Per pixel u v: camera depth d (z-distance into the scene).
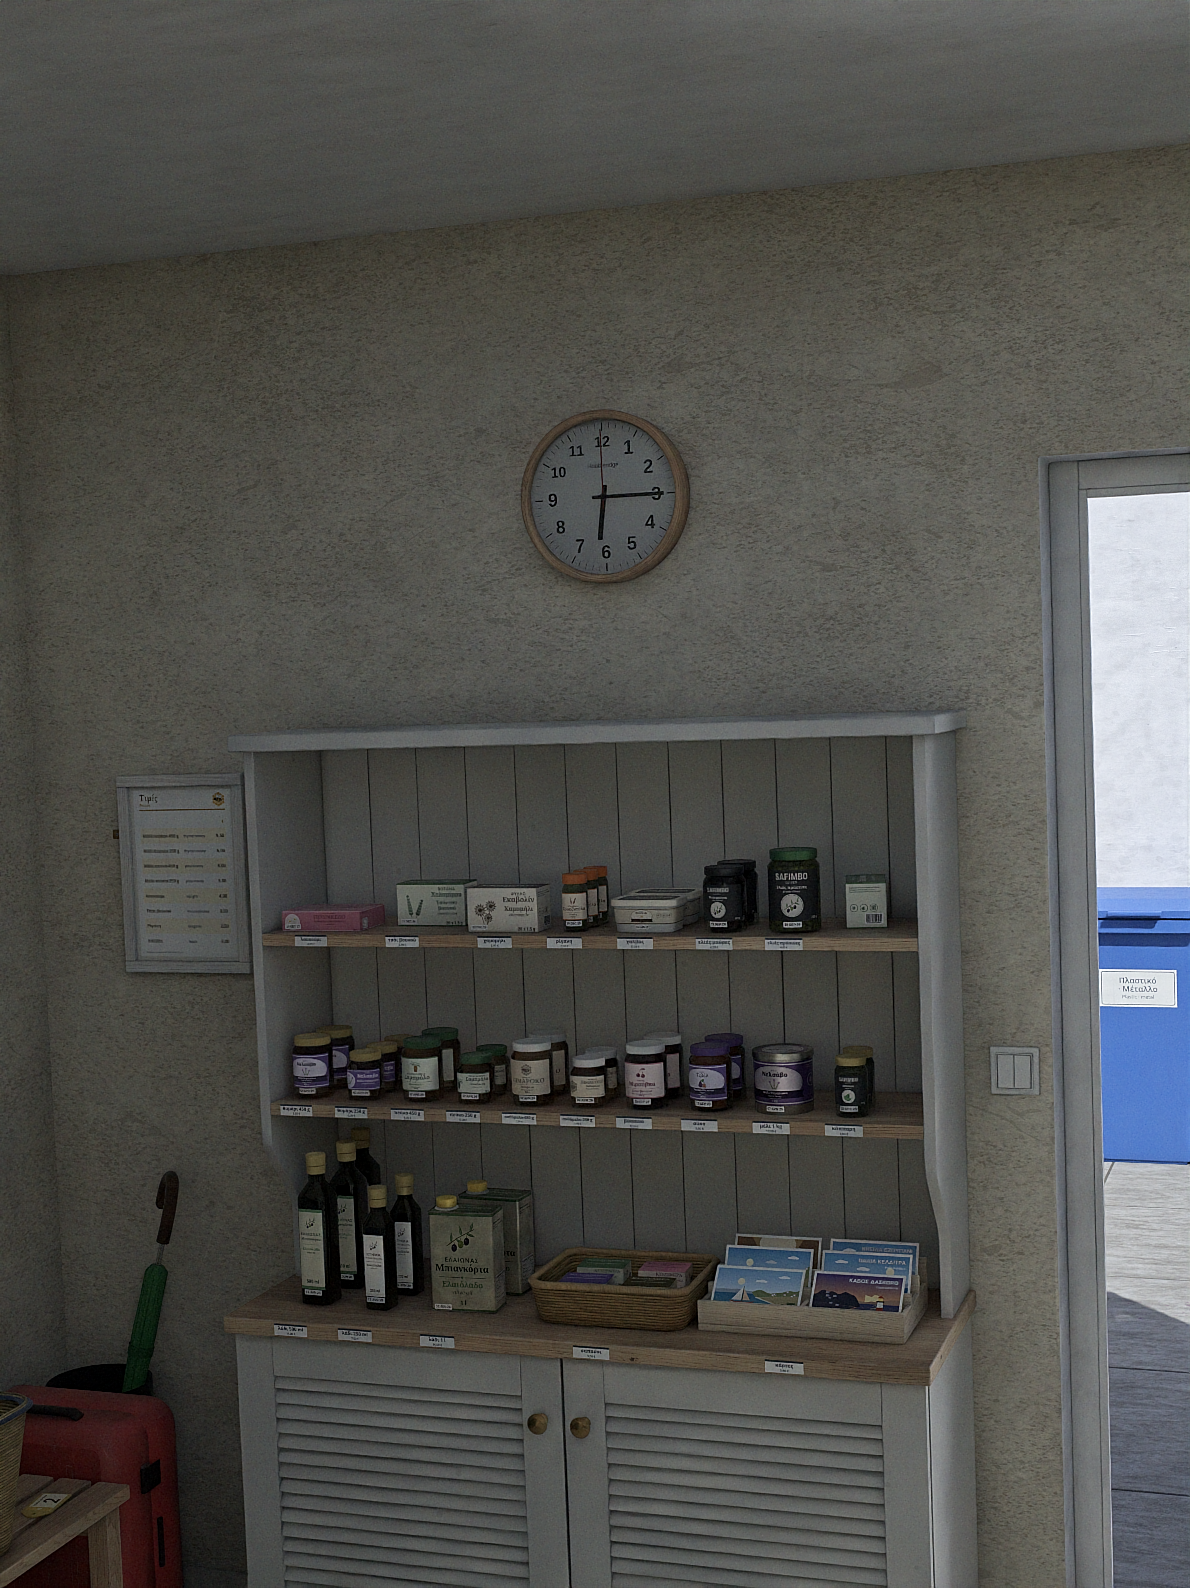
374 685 3.994
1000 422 3.582
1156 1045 7.477
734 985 3.793
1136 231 3.488
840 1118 3.516
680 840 3.806
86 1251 4.294
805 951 3.746
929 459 3.626
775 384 3.703
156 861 4.163
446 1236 3.683
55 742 4.230
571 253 3.806
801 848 3.567
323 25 2.646
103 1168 4.267
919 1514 3.352
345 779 4.013
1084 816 3.689
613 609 3.830
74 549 4.183
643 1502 3.512
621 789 3.835
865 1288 3.503
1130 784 8.055
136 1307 4.265
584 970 3.884
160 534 4.119
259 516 4.047
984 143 3.401
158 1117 4.216
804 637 3.719
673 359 3.759
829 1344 3.439
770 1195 3.800
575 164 3.437
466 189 3.587
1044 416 3.558
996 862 3.639
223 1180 4.179
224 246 3.985
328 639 4.018
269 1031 3.825
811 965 3.744
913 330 3.618
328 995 4.045
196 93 2.932
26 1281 4.201
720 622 3.767
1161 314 3.485
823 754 3.709
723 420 3.738
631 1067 3.637
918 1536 3.355
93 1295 4.296
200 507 4.086
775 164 3.490
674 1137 3.851
